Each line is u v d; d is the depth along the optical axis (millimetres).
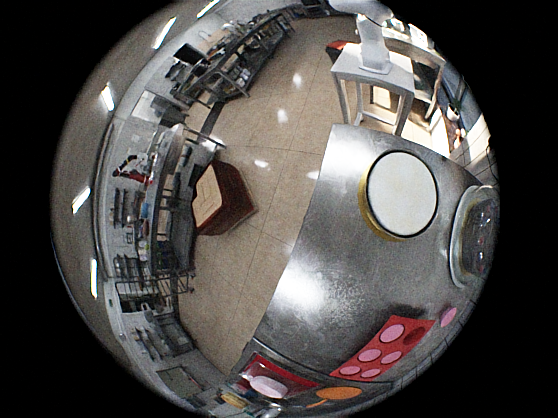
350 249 269
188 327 2350
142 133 2770
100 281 1402
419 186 166
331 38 1246
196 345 2186
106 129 1492
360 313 222
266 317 344
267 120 1649
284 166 1430
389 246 224
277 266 1324
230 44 1188
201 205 1349
